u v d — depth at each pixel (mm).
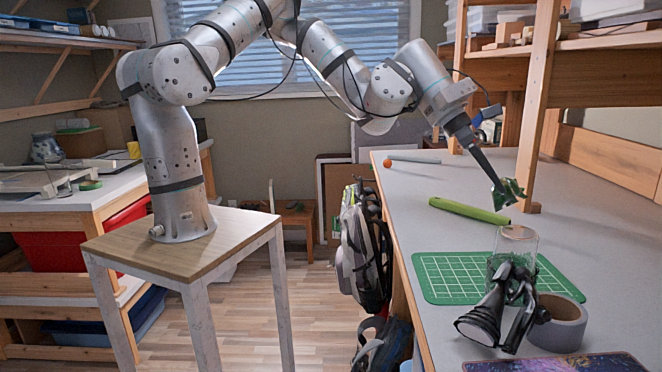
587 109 1265
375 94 791
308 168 2845
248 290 2379
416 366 1086
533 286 499
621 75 826
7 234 1945
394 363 1318
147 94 718
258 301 2260
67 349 1793
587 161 1242
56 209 1463
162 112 764
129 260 753
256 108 2708
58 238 1679
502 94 1712
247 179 2908
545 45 798
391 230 874
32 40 1692
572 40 729
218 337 1960
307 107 2683
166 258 752
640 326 515
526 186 907
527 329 500
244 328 2023
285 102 2679
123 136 2500
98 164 1742
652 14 580
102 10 2529
